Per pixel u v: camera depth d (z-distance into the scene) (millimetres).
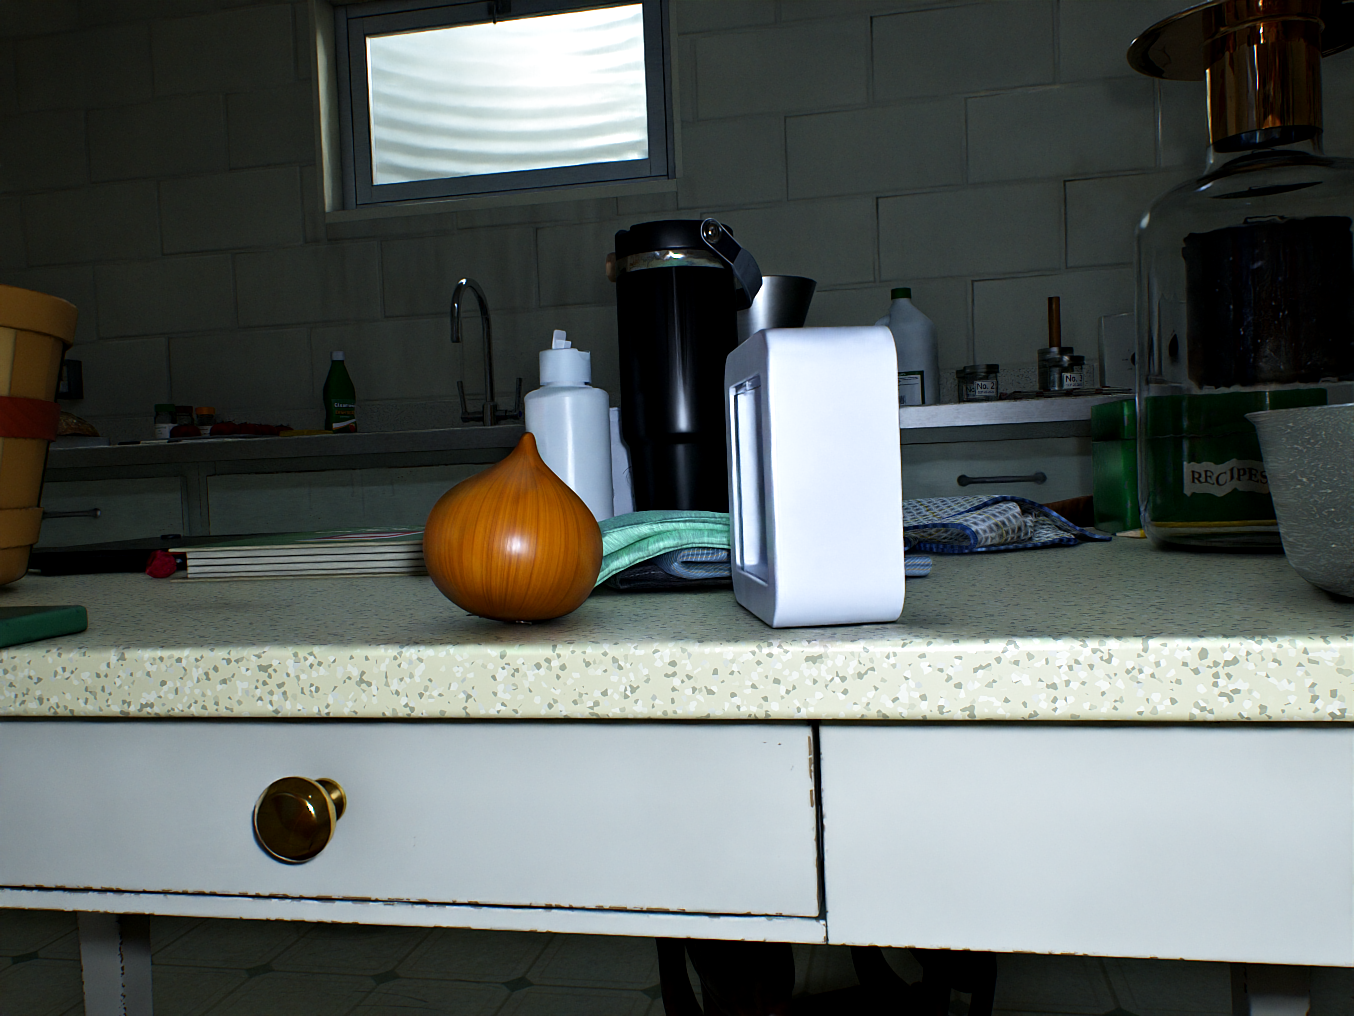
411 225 2761
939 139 2505
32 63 2954
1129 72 2421
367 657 418
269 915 486
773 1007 1226
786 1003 1231
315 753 474
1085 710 368
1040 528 774
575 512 446
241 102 2838
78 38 2924
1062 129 2452
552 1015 1677
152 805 491
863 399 403
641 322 729
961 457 1949
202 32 2853
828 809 436
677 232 721
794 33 2559
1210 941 410
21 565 730
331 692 421
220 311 2873
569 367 730
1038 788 420
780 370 400
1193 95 2397
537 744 455
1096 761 416
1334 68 2342
